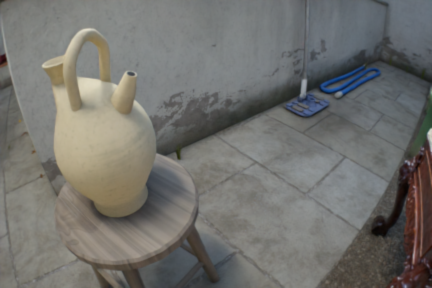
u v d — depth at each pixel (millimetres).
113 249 362
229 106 1397
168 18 927
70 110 304
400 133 1437
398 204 703
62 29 675
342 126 1493
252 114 1567
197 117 1278
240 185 1085
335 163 1196
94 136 310
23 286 592
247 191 1055
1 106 1844
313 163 1200
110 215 414
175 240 390
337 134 1416
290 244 830
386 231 773
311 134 1413
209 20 1056
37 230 814
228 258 795
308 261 765
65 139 308
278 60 1504
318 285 685
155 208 441
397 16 2560
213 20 1069
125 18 812
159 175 514
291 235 862
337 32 1875
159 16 897
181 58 1059
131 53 898
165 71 1038
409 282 331
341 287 662
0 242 716
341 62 2155
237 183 1095
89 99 317
